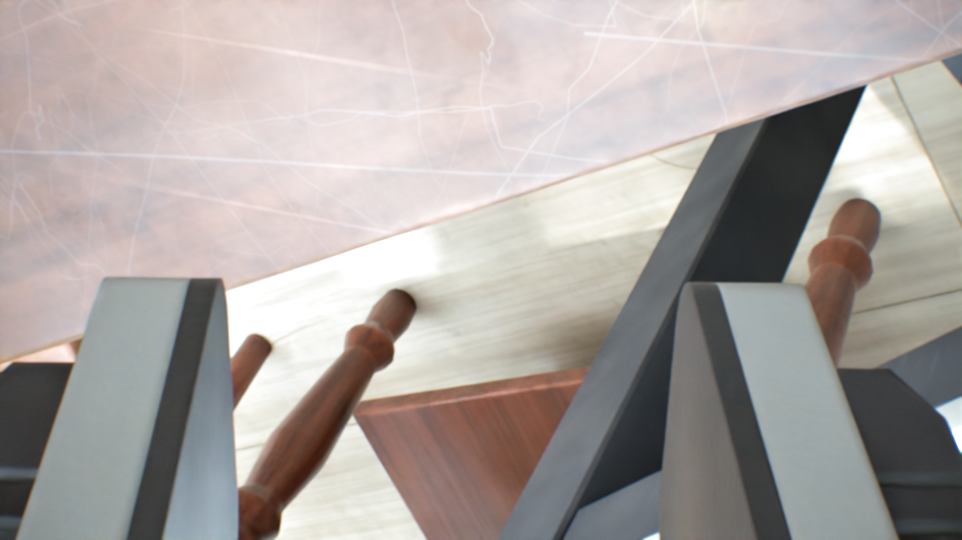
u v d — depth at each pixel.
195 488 0.090
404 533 1.581
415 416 1.259
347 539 1.619
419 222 0.327
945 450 0.093
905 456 0.092
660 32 0.282
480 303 1.377
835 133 0.761
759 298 0.098
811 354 0.093
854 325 1.246
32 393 0.095
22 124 0.354
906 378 0.451
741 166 0.702
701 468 0.095
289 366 1.510
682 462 0.102
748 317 0.096
